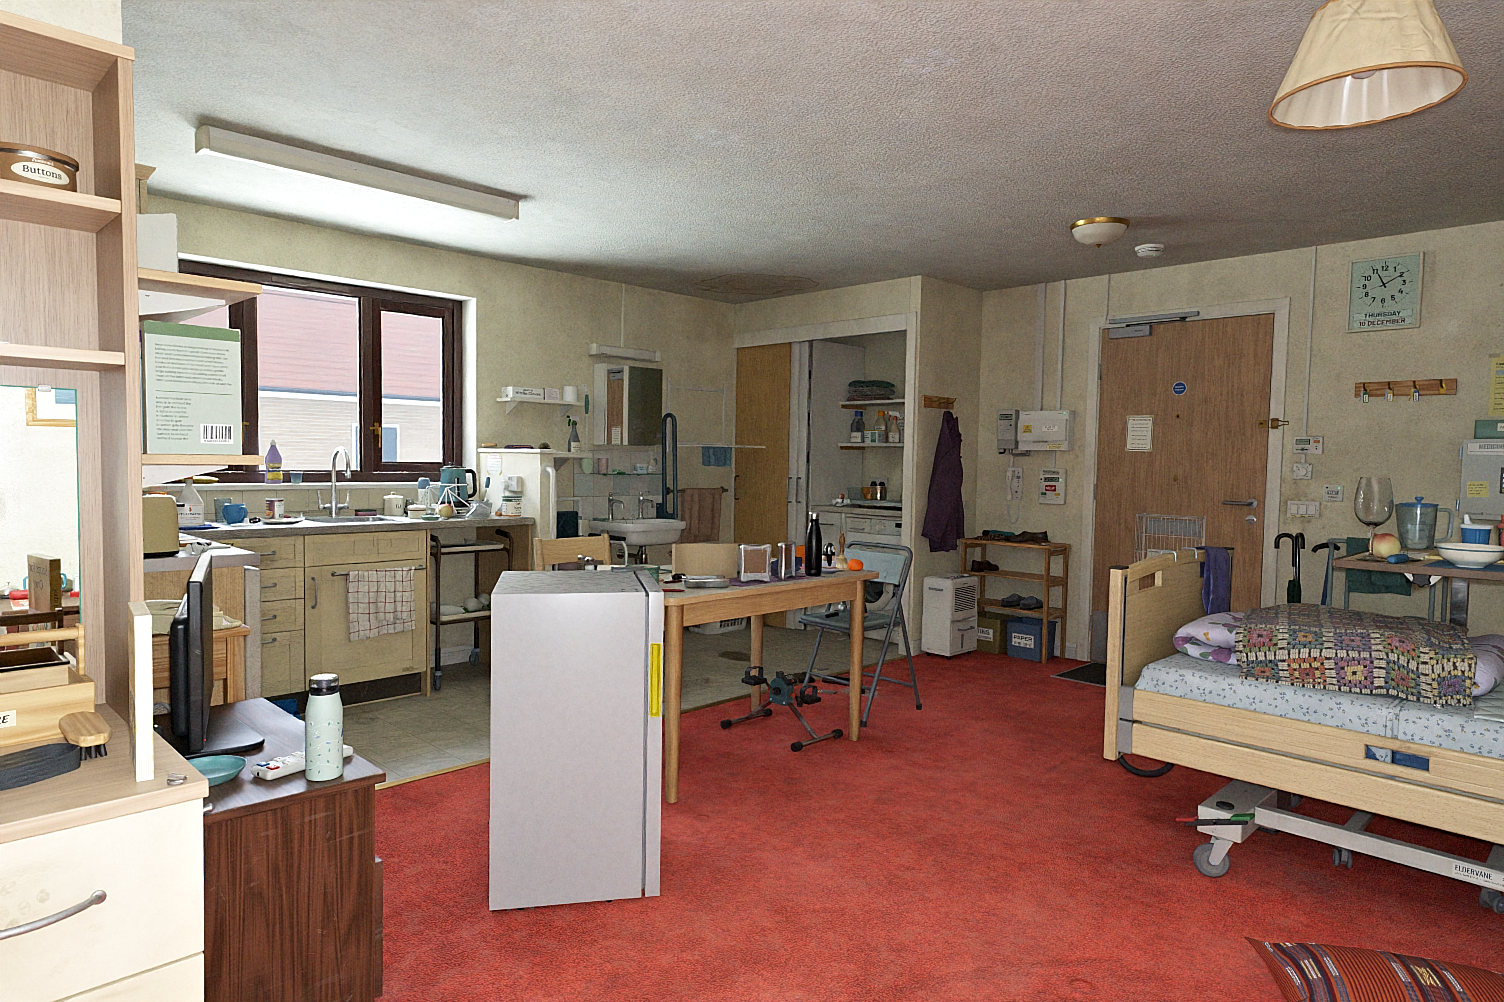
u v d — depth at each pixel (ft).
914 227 14.438
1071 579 18.506
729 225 14.501
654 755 8.044
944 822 10.005
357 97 9.570
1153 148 10.695
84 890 3.519
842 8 7.494
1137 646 9.428
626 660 7.947
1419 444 14.399
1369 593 13.538
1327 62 5.890
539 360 18.173
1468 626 14.029
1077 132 10.209
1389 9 5.778
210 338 5.451
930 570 18.857
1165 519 16.760
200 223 13.891
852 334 19.316
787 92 9.214
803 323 20.365
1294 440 15.530
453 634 17.143
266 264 14.562
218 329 5.478
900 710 14.439
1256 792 9.178
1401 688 7.915
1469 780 7.160
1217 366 16.455
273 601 13.058
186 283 5.272
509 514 15.770
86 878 3.522
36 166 4.201
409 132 10.575
